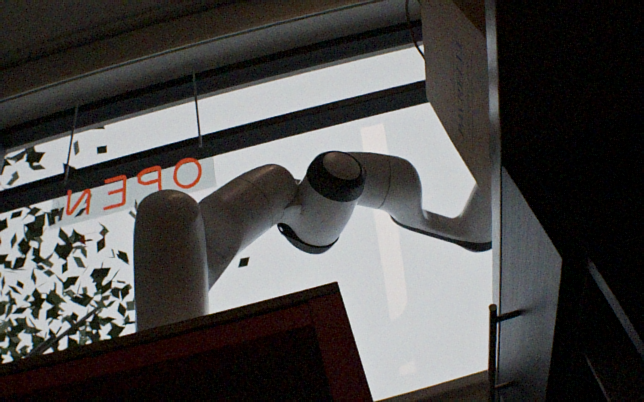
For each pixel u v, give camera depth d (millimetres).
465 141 895
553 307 688
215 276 1150
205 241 1077
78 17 2442
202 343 696
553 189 686
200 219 1054
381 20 2358
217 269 1151
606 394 663
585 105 721
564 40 665
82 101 2331
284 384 797
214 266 1147
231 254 1163
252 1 2435
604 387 668
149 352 698
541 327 743
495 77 688
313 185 1233
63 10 2412
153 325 944
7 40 2432
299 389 808
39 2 2371
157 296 979
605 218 643
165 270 1002
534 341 781
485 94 773
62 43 2441
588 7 646
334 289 718
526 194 703
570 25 655
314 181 1230
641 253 603
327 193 1224
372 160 1356
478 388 1162
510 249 794
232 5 2439
